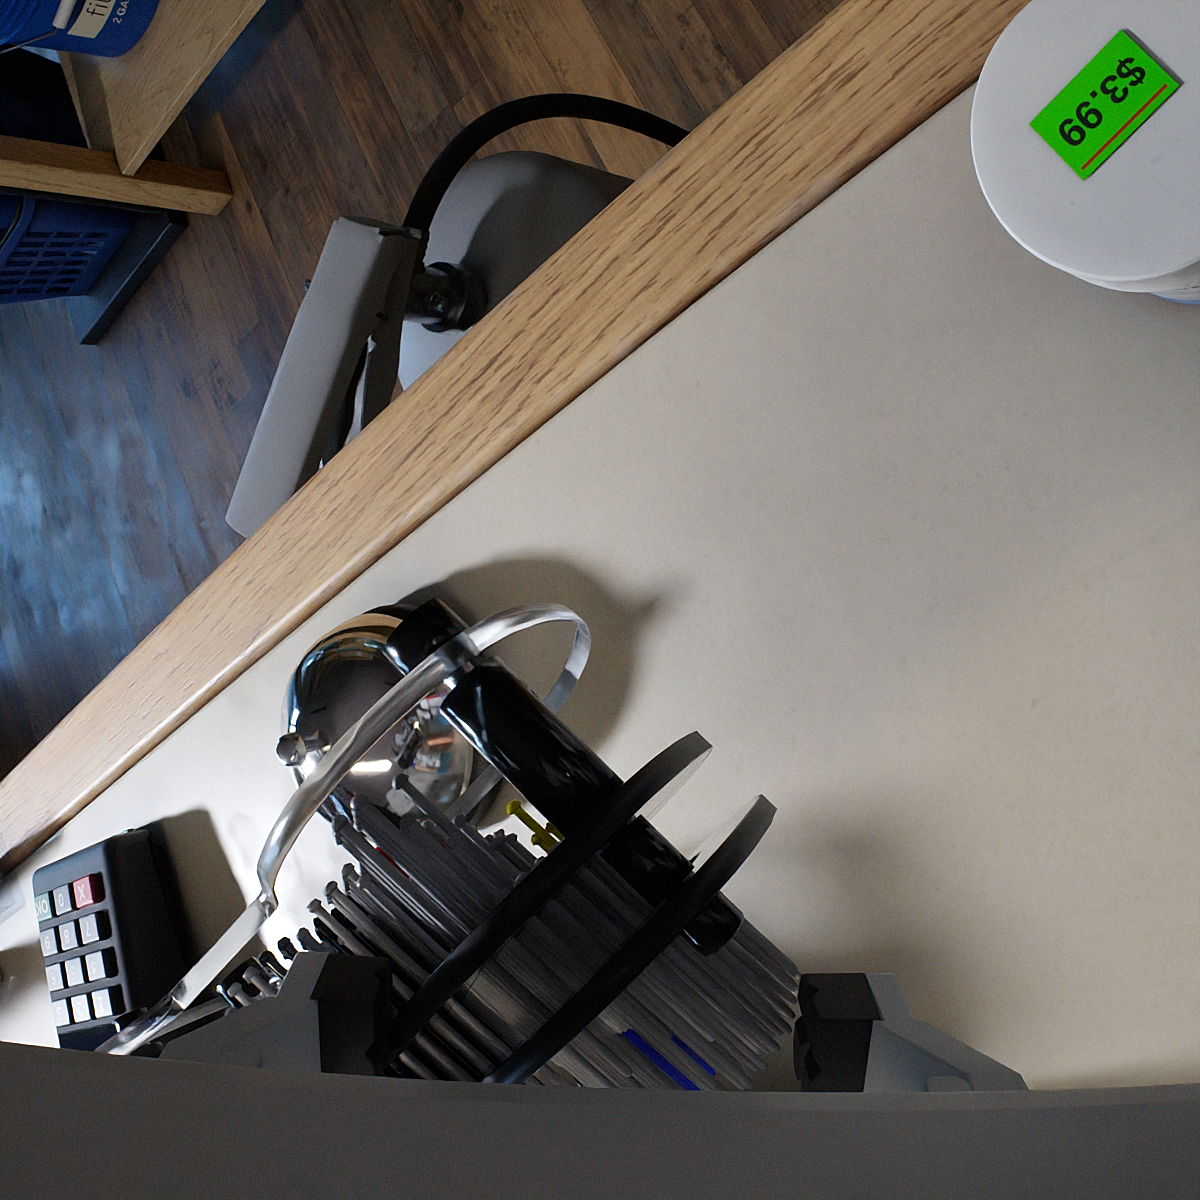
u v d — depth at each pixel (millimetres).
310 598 484
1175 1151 135
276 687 501
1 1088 139
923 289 329
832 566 352
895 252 333
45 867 575
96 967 530
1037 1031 325
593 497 400
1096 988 315
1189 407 291
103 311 2077
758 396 362
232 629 514
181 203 1857
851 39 334
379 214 1712
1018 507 319
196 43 1620
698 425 375
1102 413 304
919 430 334
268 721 506
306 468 715
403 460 447
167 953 537
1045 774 320
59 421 2248
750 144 356
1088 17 226
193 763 540
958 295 324
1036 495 316
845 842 356
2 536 2411
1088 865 314
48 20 1572
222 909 537
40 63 1991
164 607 2083
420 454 442
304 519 482
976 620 328
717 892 170
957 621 331
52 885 566
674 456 380
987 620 326
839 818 357
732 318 365
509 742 178
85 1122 134
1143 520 300
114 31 1656
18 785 639
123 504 2136
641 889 176
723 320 367
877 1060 182
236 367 1921
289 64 1805
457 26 1604
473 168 810
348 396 773
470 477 432
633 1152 136
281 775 504
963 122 318
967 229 320
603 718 404
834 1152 137
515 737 178
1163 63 218
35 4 1530
